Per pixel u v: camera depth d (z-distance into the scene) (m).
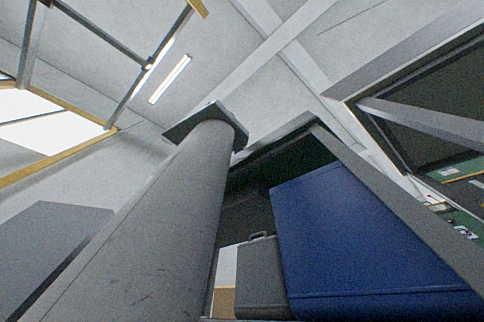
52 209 1.411
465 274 0.167
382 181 0.287
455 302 0.191
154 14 2.892
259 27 2.704
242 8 2.553
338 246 0.310
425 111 0.332
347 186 0.388
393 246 0.260
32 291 0.971
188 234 0.209
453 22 0.455
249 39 3.113
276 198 0.519
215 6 2.799
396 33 2.995
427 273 0.219
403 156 0.643
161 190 0.257
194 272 0.186
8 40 3.220
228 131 0.585
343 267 0.282
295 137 0.619
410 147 0.655
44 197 1.978
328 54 3.253
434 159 0.698
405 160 0.658
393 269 0.242
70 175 2.317
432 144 0.642
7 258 1.070
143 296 0.144
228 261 2.992
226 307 1.821
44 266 1.080
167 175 0.294
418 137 0.620
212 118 0.635
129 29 3.051
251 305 0.389
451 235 0.192
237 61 3.381
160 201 0.236
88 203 2.224
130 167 3.035
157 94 2.766
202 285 0.191
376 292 0.236
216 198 0.302
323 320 0.259
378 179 0.294
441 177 1.570
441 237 0.196
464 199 0.558
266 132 4.620
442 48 0.422
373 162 5.356
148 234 0.190
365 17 2.851
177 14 2.884
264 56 2.829
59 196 2.076
